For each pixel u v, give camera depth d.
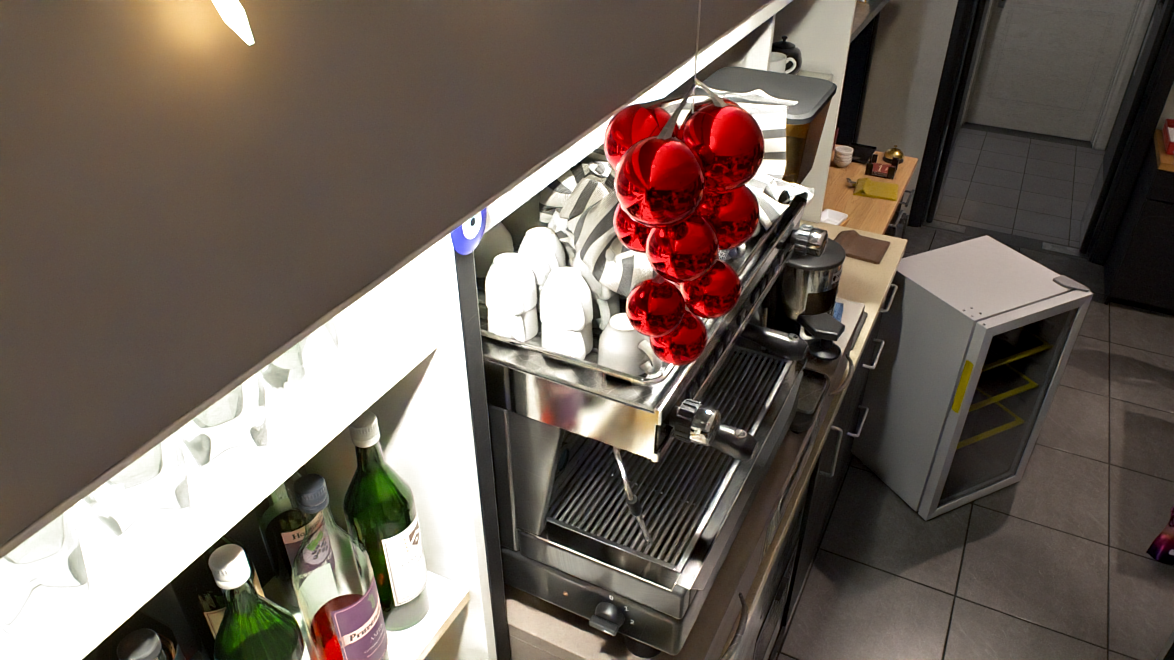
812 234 1.297
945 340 2.732
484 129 0.323
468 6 0.294
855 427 3.046
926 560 2.904
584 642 1.232
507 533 1.163
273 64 0.224
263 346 0.247
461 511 1.042
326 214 0.257
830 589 2.806
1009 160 5.807
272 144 0.231
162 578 0.636
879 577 2.846
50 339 0.187
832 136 2.601
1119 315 4.176
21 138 0.170
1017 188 5.426
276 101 0.228
